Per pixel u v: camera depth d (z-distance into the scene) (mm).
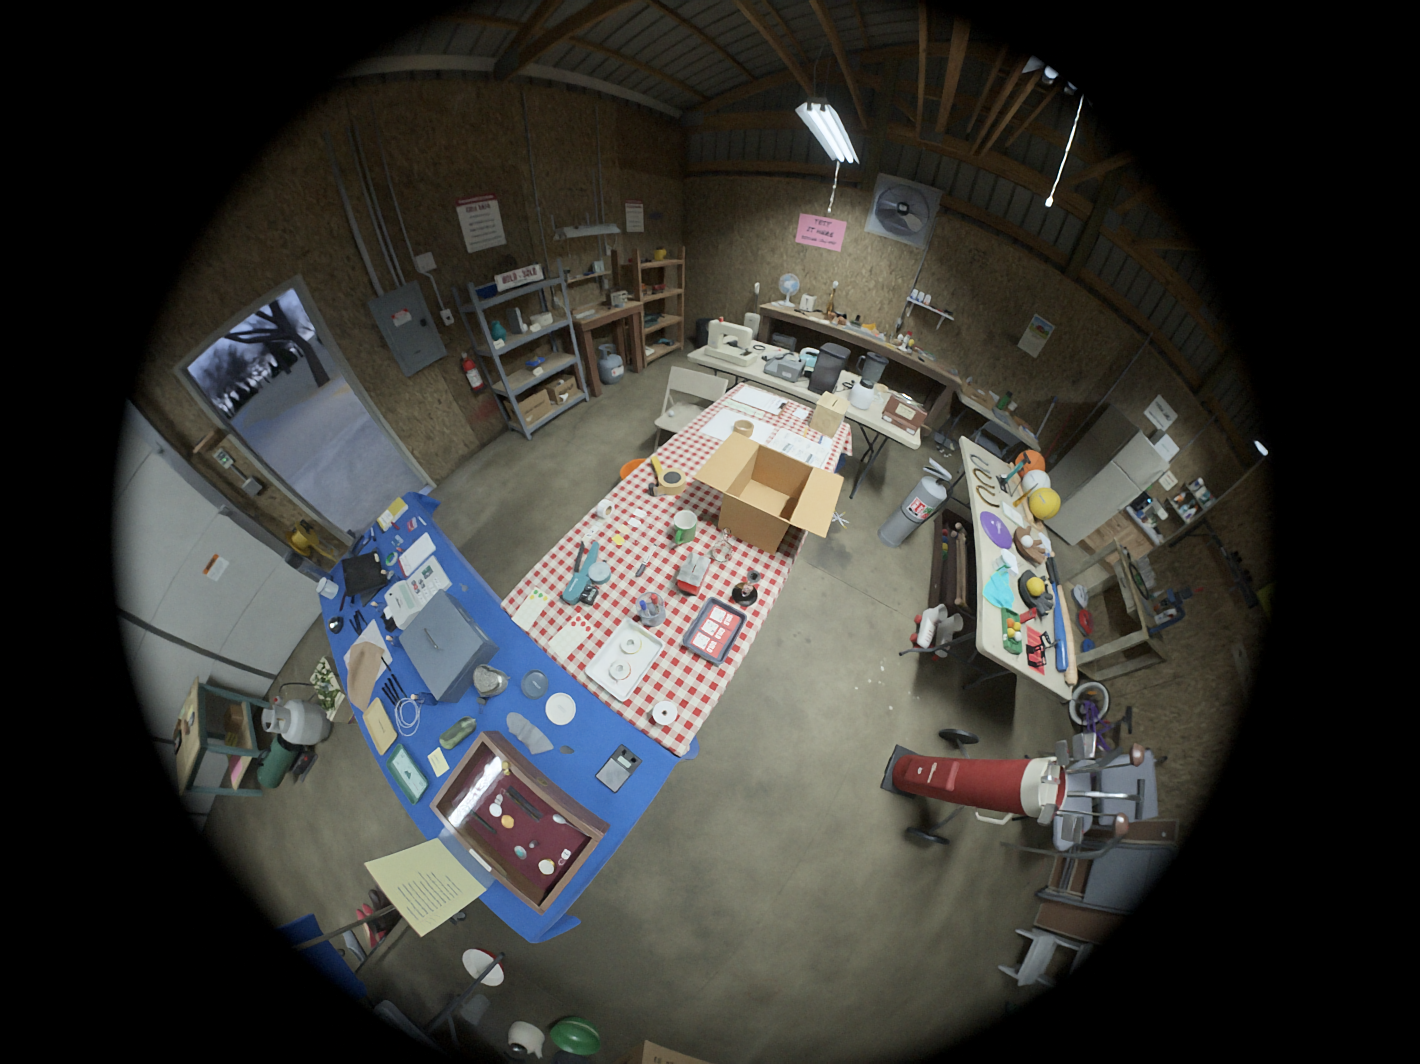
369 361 1141
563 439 2503
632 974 426
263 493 730
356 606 751
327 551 1310
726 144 1725
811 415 1556
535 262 1770
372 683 602
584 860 395
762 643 1520
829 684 1379
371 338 1070
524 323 2096
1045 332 1402
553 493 2104
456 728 557
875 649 1485
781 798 1040
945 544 1818
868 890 678
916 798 951
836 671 1420
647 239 2535
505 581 1658
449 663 627
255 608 716
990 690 1252
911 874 684
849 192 1637
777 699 1341
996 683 1272
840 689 1360
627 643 791
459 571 898
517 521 1938
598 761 605
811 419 1529
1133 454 978
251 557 680
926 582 1749
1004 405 2155
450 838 393
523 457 2353
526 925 283
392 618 743
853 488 2260
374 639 694
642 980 405
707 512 1098
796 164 1657
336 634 664
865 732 1211
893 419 1575
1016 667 709
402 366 1338
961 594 1628
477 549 1781
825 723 1256
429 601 726
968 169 840
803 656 1475
